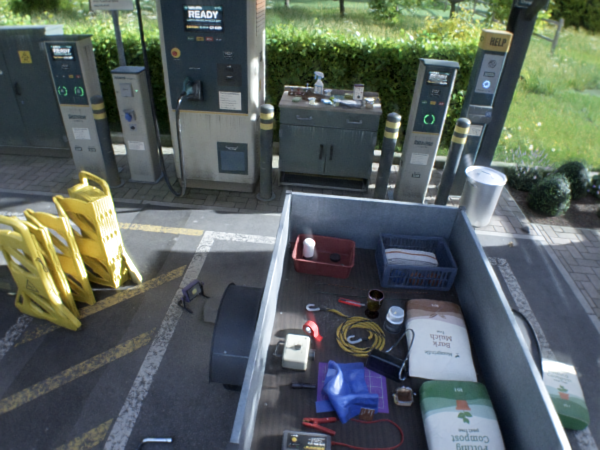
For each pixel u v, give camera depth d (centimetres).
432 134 337.5
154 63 467.2
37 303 255.2
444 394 152.3
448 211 228.5
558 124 575.8
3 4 1218.4
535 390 131.5
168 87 333.5
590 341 243.9
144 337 237.3
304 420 153.1
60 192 376.1
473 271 198.9
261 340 150.6
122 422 192.1
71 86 344.9
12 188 380.1
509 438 144.0
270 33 467.2
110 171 378.4
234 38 304.9
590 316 262.7
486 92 336.0
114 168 379.0
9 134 429.2
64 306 230.2
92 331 238.9
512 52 341.7
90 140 374.8
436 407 148.8
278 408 159.1
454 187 391.8
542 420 124.8
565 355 234.6
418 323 184.7
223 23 298.7
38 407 195.1
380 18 1255.1
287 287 218.6
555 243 335.5
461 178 385.4
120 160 438.7
